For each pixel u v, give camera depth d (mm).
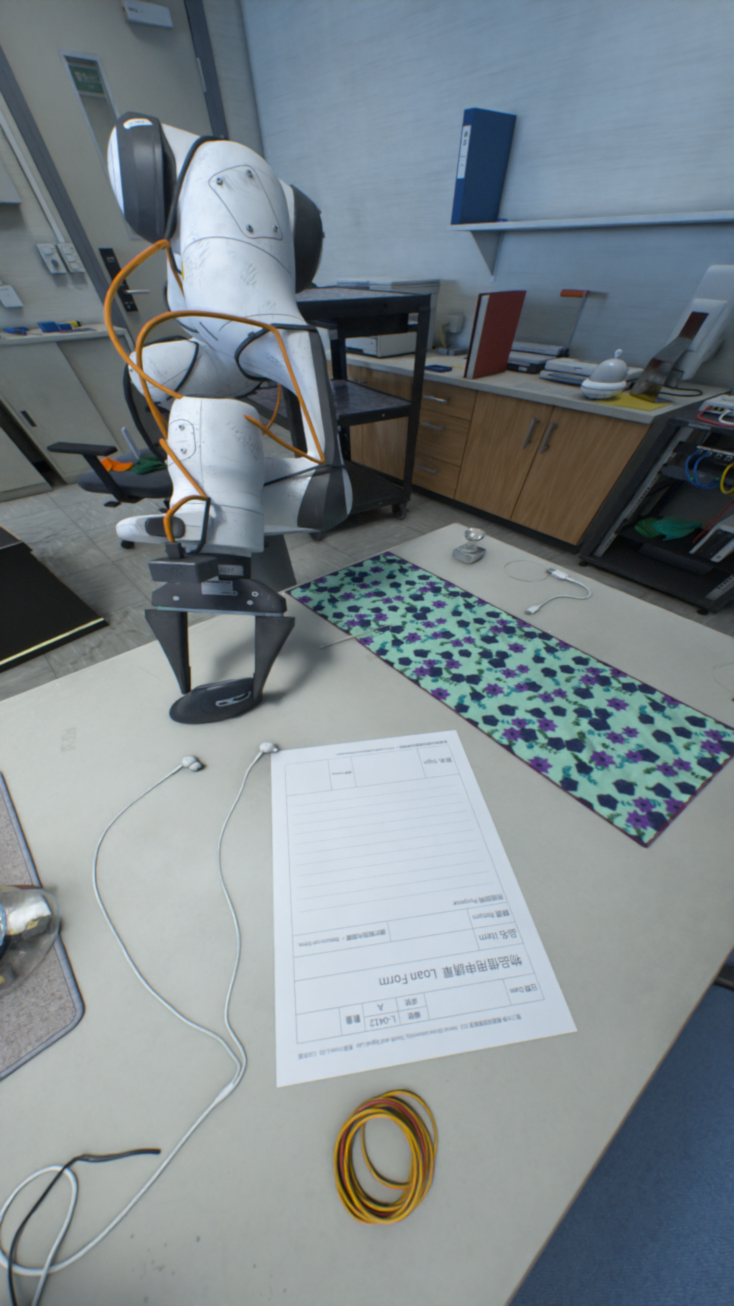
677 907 329
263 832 375
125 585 1767
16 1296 209
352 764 423
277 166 2198
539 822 379
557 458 1604
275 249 369
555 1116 251
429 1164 237
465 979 298
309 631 572
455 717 464
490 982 296
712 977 297
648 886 340
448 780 409
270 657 426
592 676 504
